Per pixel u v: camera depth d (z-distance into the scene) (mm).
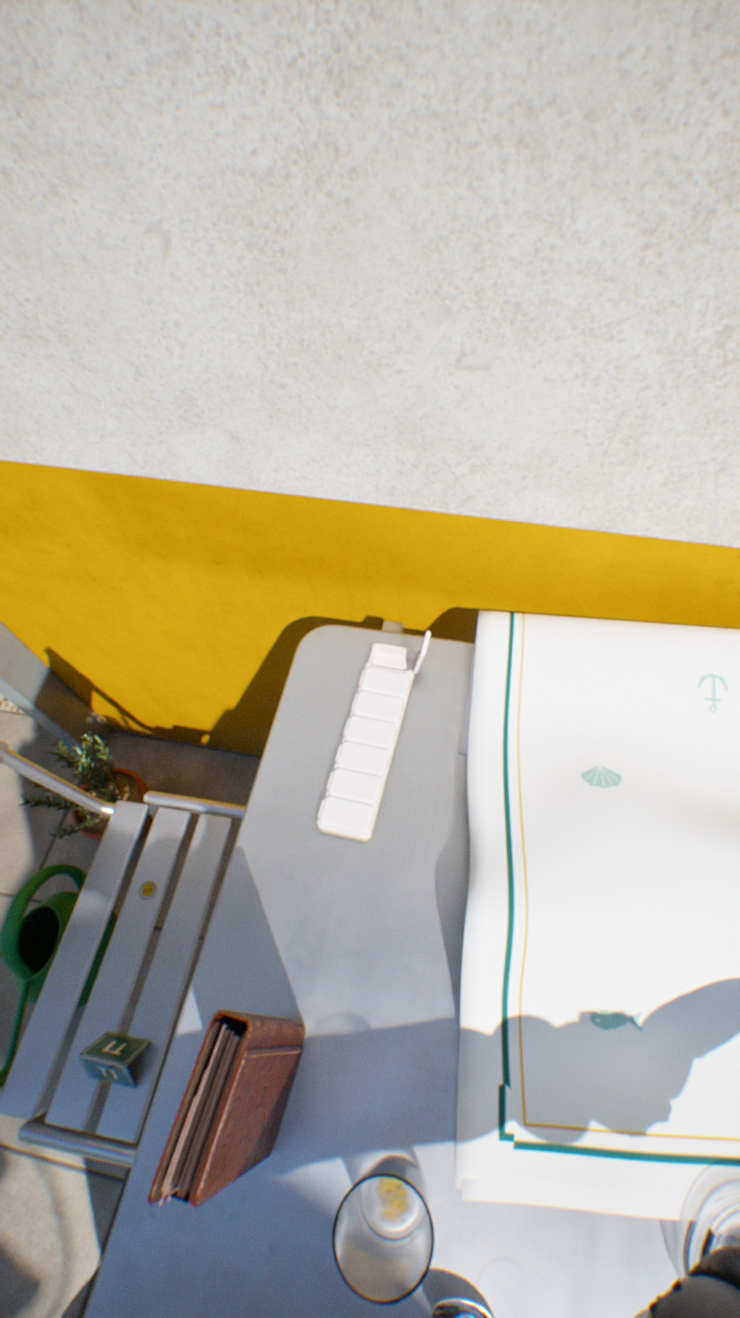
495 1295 460
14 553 927
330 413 597
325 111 398
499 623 708
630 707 661
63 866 1194
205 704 1276
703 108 361
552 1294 459
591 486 609
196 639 1043
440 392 554
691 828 553
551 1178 488
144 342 571
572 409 542
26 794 1461
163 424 652
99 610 1024
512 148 395
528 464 601
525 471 609
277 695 1168
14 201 486
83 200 475
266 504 724
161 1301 467
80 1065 798
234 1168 406
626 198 405
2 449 736
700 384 500
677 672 668
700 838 544
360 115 396
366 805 620
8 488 796
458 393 551
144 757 1492
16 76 415
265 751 676
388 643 733
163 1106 526
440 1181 494
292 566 816
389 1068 531
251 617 947
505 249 445
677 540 650
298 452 647
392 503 683
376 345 528
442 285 475
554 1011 535
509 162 401
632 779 605
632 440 556
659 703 660
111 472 732
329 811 619
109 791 1163
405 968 567
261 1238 482
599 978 528
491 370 526
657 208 407
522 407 550
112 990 838
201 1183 347
